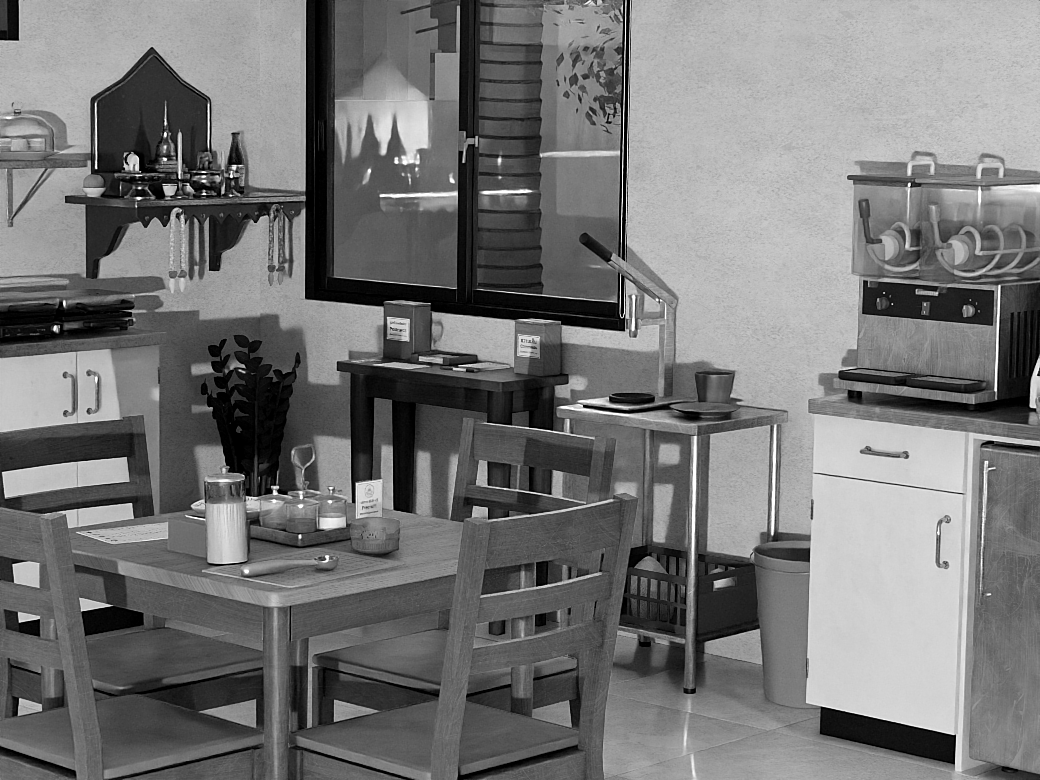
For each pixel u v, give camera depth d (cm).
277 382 825.6
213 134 831.4
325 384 834.3
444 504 801.5
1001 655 599.1
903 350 629.6
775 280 706.4
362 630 757.6
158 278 820.3
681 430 677.9
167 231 821.1
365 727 464.2
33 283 784.4
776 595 667.8
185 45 819.3
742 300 714.8
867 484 621.0
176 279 825.8
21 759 451.9
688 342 729.2
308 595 444.6
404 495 800.9
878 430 617.5
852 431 622.8
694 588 681.8
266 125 843.4
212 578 451.0
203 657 519.3
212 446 843.8
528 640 441.8
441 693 433.9
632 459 747.2
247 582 448.0
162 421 827.2
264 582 447.5
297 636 449.7
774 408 710.3
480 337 784.9
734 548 724.0
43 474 720.1
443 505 801.9
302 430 843.8
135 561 465.6
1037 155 646.9
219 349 830.2
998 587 598.2
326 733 461.3
